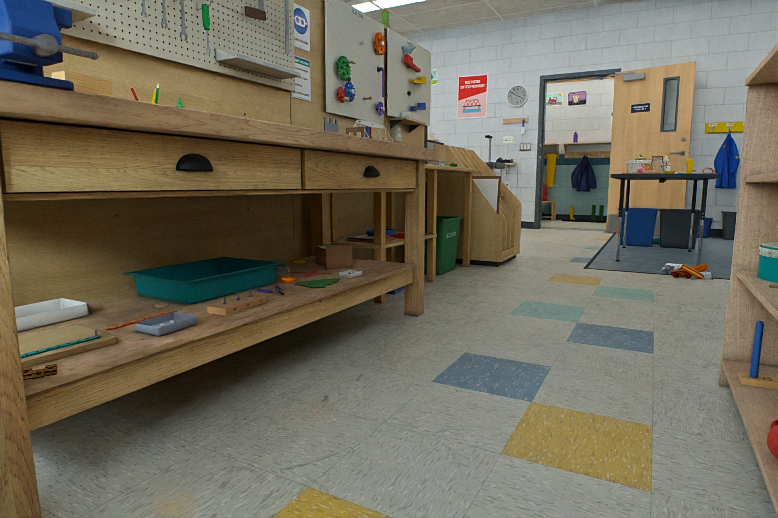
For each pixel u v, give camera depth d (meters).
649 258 4.071
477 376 1.536
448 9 6.318
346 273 1.931
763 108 1.309
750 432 0.996
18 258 1.347
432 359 1.688
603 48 6.185
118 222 1.604
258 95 2.127
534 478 0.993
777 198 1.320
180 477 0.991
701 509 0.886
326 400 1.361
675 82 5.855
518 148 6.864
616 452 1.088
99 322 1.246
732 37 5.520
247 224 2.126
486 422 1.234
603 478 0.990
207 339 1.198
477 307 2.414
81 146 0.887
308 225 2.504
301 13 2.330
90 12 1.332
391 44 3.064
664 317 2.223
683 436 1.154
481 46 6.927
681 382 1.478
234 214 2.055
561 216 8.796
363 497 0.933
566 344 1.846
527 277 3.211
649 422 1.226
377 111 2.936
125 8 1.535
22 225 1.351
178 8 1.706
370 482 0.981
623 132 6.103
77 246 1.491
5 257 0.781
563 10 6.305
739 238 1.375
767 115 1.307
